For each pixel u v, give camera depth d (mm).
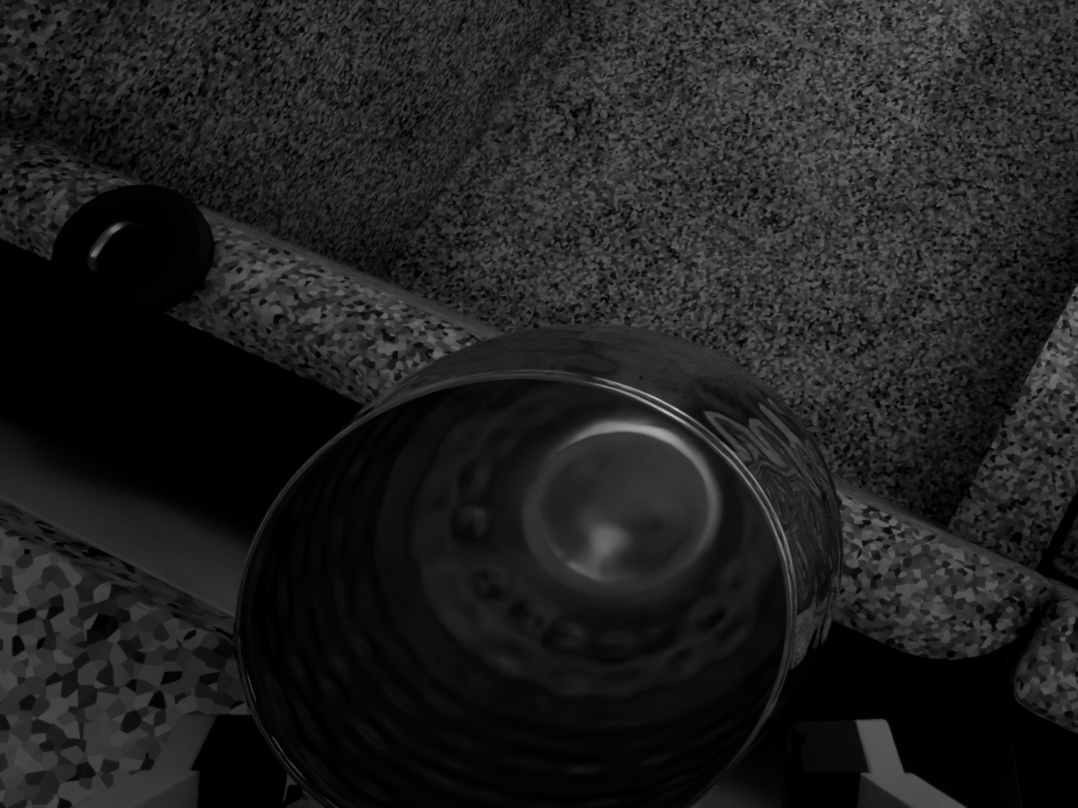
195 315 452
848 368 776
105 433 591
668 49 850
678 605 310
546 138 838
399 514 297
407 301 488
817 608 224
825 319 787
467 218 825
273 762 213
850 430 765
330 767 212
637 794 242
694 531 316
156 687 379
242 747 211
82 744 376
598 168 829
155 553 441
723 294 796
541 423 317
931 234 798
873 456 759
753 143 825
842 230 803
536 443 318
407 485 298
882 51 838
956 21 840
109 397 680
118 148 556
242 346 450
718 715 275
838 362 778
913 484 752
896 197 807
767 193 814
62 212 461
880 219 803
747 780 477
